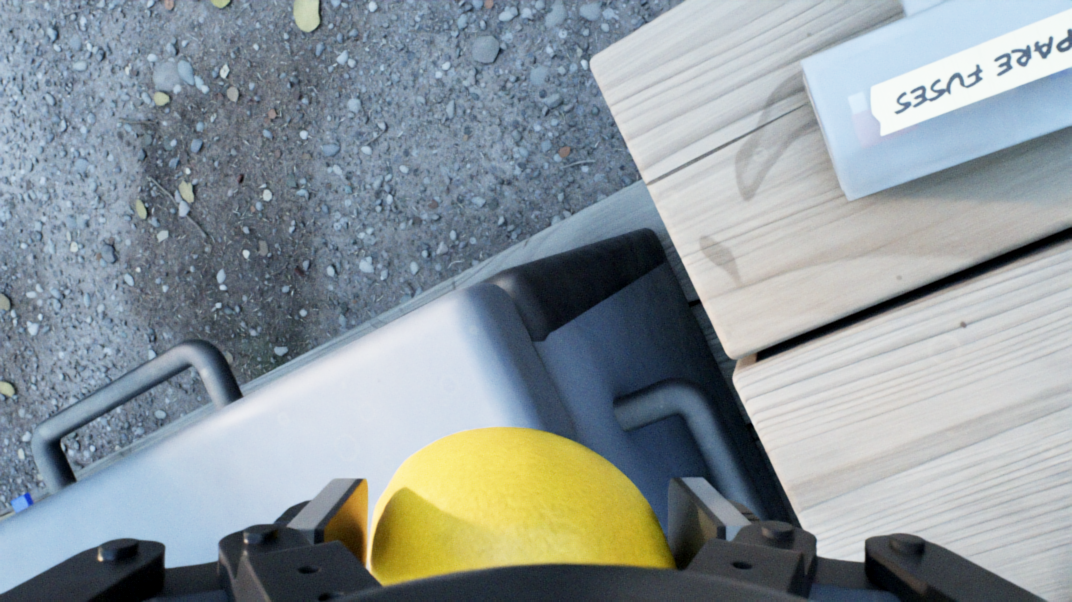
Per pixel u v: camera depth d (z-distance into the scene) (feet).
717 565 0.289
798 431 0.914
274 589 0.260
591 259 1.478
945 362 0.848
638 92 0.919
